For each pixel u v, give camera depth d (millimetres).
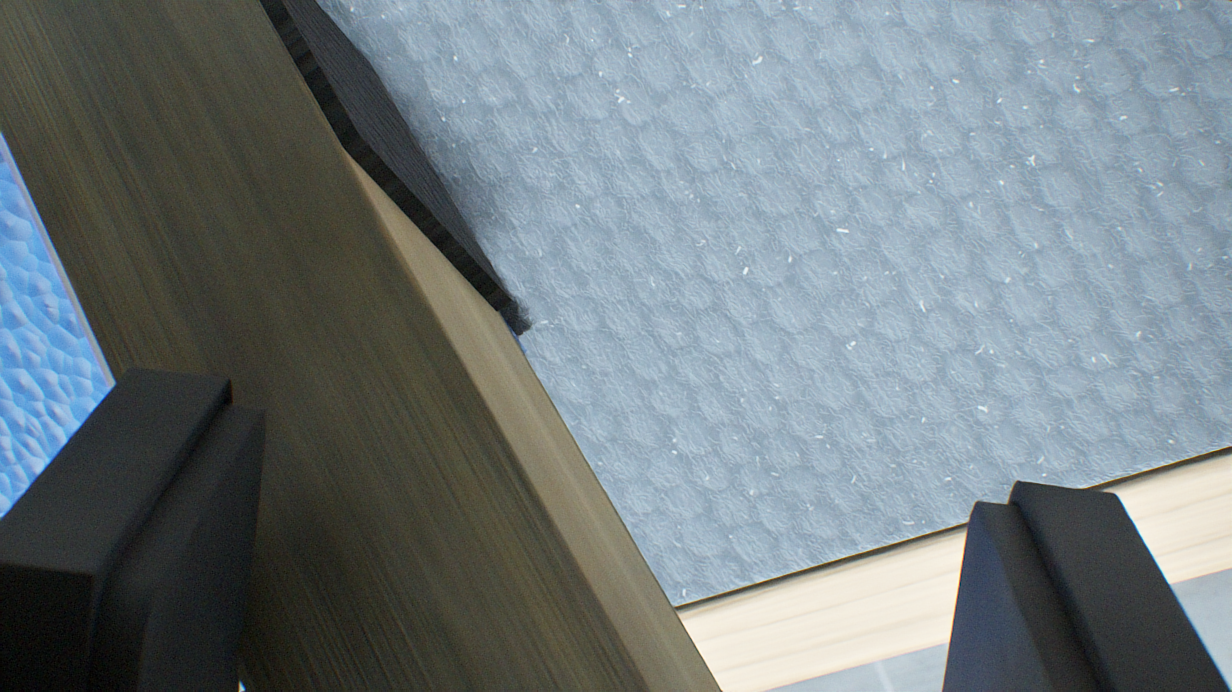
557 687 147
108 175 179
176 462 139
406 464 158
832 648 360
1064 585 137
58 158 182
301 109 175
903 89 319
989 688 142
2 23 190
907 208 325
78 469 134
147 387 150
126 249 175
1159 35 304
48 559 120
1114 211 315
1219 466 327
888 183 325
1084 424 329
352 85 186
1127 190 314
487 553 153
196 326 170
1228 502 328
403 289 164
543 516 152
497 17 336
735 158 331
